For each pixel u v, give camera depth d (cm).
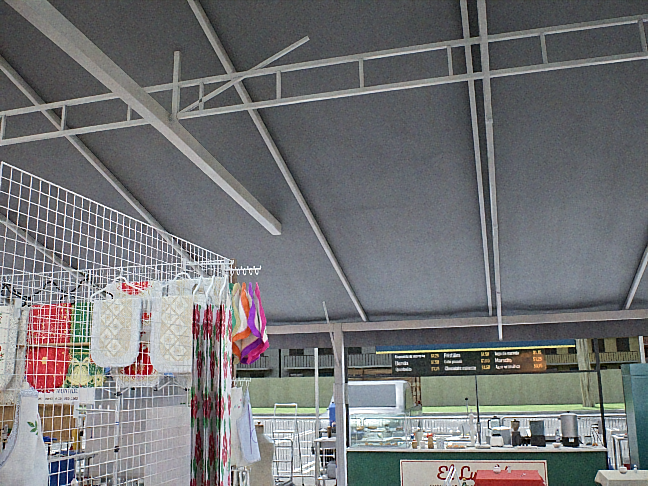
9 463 191.3
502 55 308.6
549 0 276.2
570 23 286.4
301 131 371.4
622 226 442.1
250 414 354.1
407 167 395.4
